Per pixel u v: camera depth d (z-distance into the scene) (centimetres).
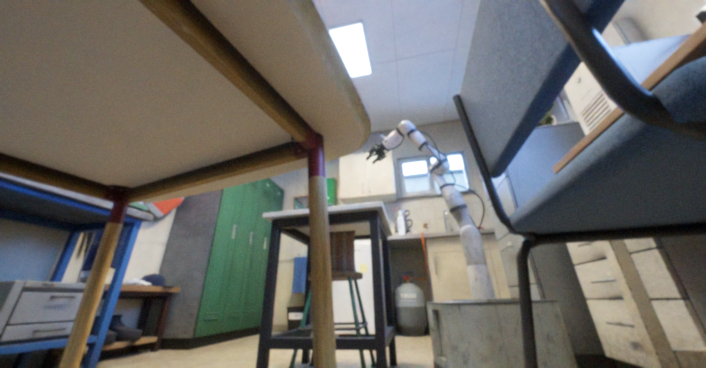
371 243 114.1
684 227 47.8
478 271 117.3
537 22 33.1
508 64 41.9
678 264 81.7
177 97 54.8
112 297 143.0
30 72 48.1
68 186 84.0
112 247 91.7
